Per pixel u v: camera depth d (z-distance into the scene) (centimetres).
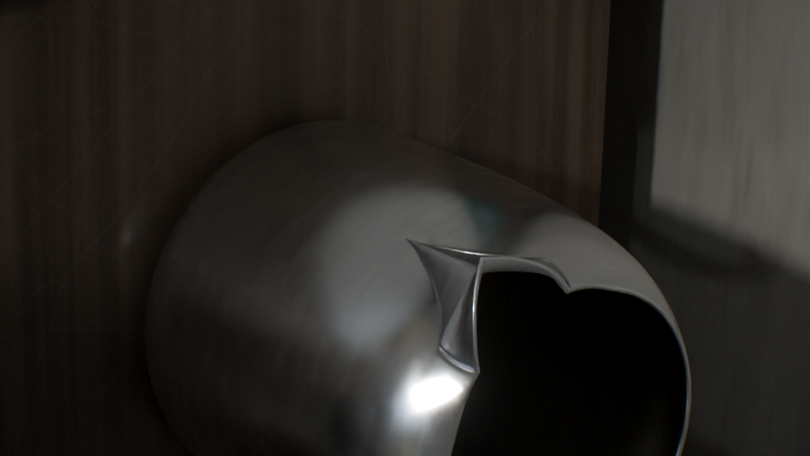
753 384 41.9
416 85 37.0
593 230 30.9
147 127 33.2
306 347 29.9
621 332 34.0
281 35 34.5
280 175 32.6
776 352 41.1
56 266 32.8
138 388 34.8
